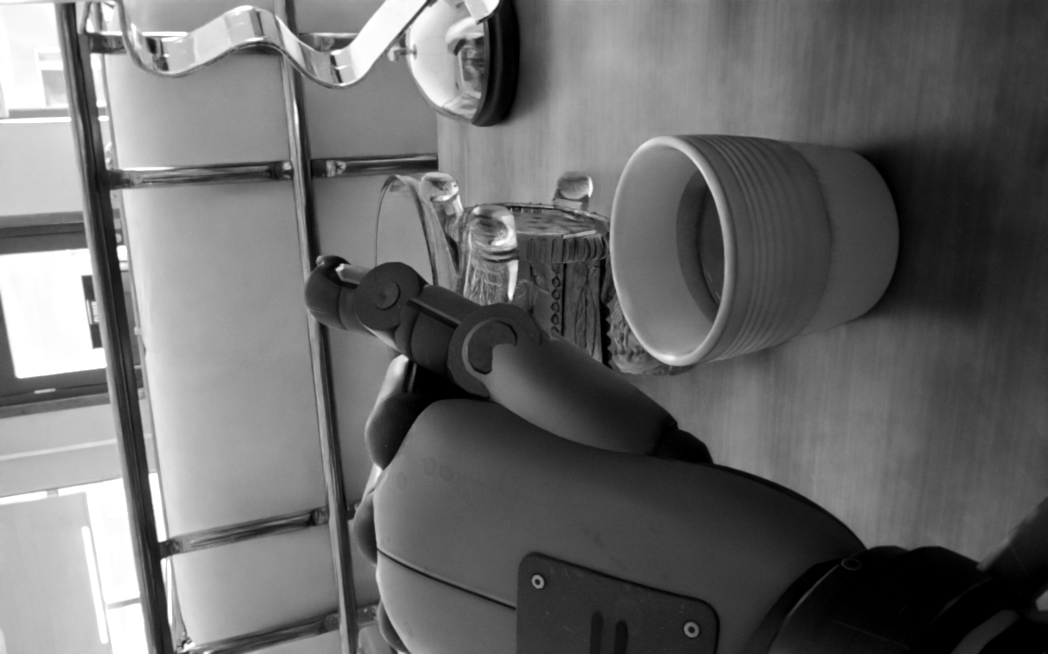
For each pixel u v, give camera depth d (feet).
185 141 3.337
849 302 0.805
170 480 3.685
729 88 1.019
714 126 1.055
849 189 0.781
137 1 3.330
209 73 3.310
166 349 3.524
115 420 3.233
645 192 0.879
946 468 0.792
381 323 0.699
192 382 3.503
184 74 1.220
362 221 3.585
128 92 3.365
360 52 1.336
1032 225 0.685
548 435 0.586
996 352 0.729
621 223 0.894
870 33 0.813
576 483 0.554
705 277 0.916
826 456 0.940
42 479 16.938
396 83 3.561
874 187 0.798
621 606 0.527
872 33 0.811
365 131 3.541
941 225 0.765
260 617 3.668
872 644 0.421
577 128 1.394
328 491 3.577
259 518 3.604
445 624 0.611
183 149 3.342
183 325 3.467
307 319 3.471
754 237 0.724
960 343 0.762
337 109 3.490
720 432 1.122
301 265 3.438
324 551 3.712
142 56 1.203
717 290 0.901
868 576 0.468
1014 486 0.729
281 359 3.540
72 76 3.026
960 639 0.422
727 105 1.027
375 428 0.637
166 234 3.414
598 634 0.536
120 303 3.205
